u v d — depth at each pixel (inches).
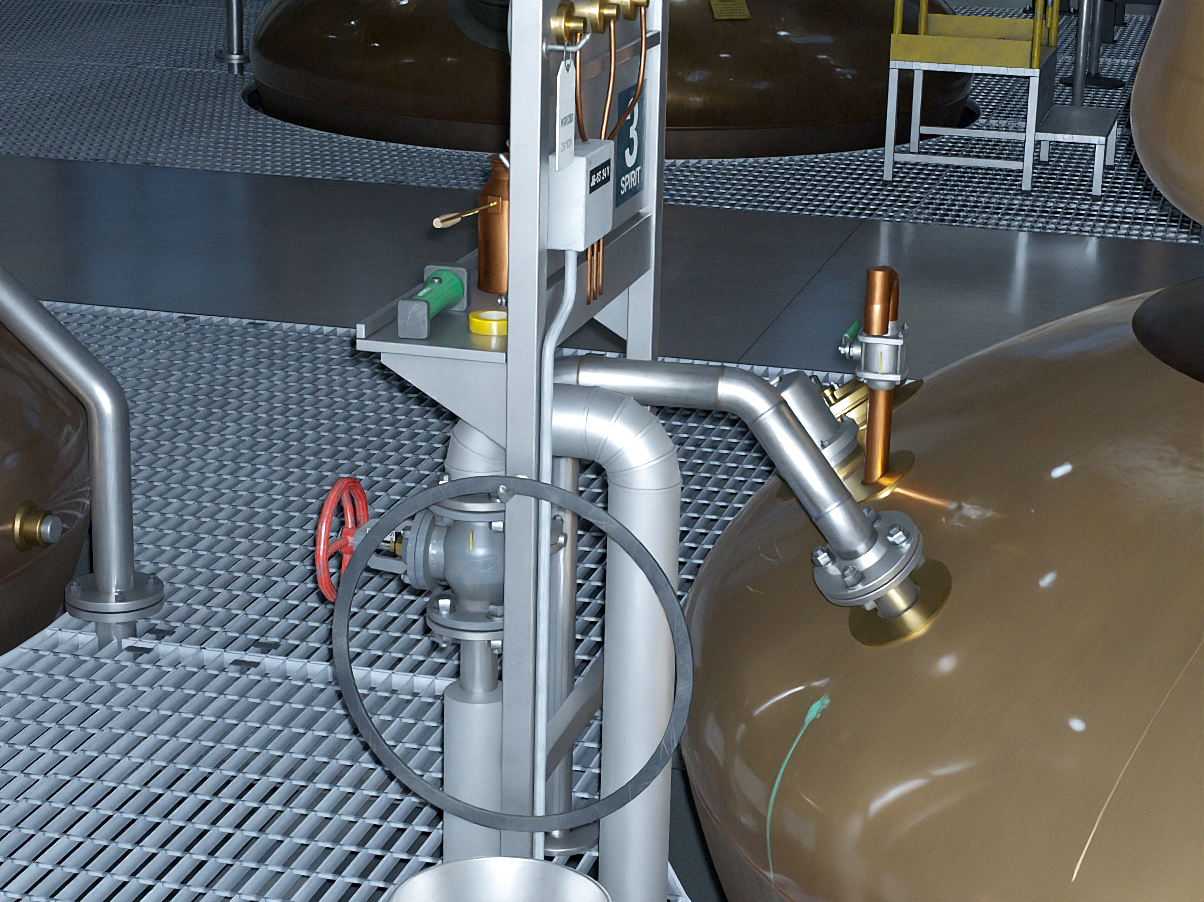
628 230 135.63
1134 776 118.00
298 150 383.17
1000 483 138.61
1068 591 127.97
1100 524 131.03
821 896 129.67
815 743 131.62
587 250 127.58
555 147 120.79
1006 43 356.10
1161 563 126.67
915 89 388.44
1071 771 119.84
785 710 135.07
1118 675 122.23
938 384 159.70
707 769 142.25
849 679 132.45
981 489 139.08
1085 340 153.07
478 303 129.82
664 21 138.01
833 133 393.92
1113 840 116.73
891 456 148.99
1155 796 116.88
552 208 120.14
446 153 386.85
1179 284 162.19
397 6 395.35
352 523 130.70
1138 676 121.67
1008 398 148.35
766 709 136.64
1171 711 119.43
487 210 130.79
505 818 125.38
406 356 121.91
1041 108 364.91
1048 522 133.16
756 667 139.80
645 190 139.57
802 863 130.77
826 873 128.73
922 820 123.68
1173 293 157.94
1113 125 371.71
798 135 390.48
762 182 365.48
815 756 131.15
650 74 138.02
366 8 398.86
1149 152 142.86
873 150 395.00
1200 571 125.18
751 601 145.48
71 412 192.47
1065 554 130.32
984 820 121.21
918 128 390.01
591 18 124.56
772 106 386.02
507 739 125.74
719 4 387.90
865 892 125.98
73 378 175.69
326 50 400.44
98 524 178.26
